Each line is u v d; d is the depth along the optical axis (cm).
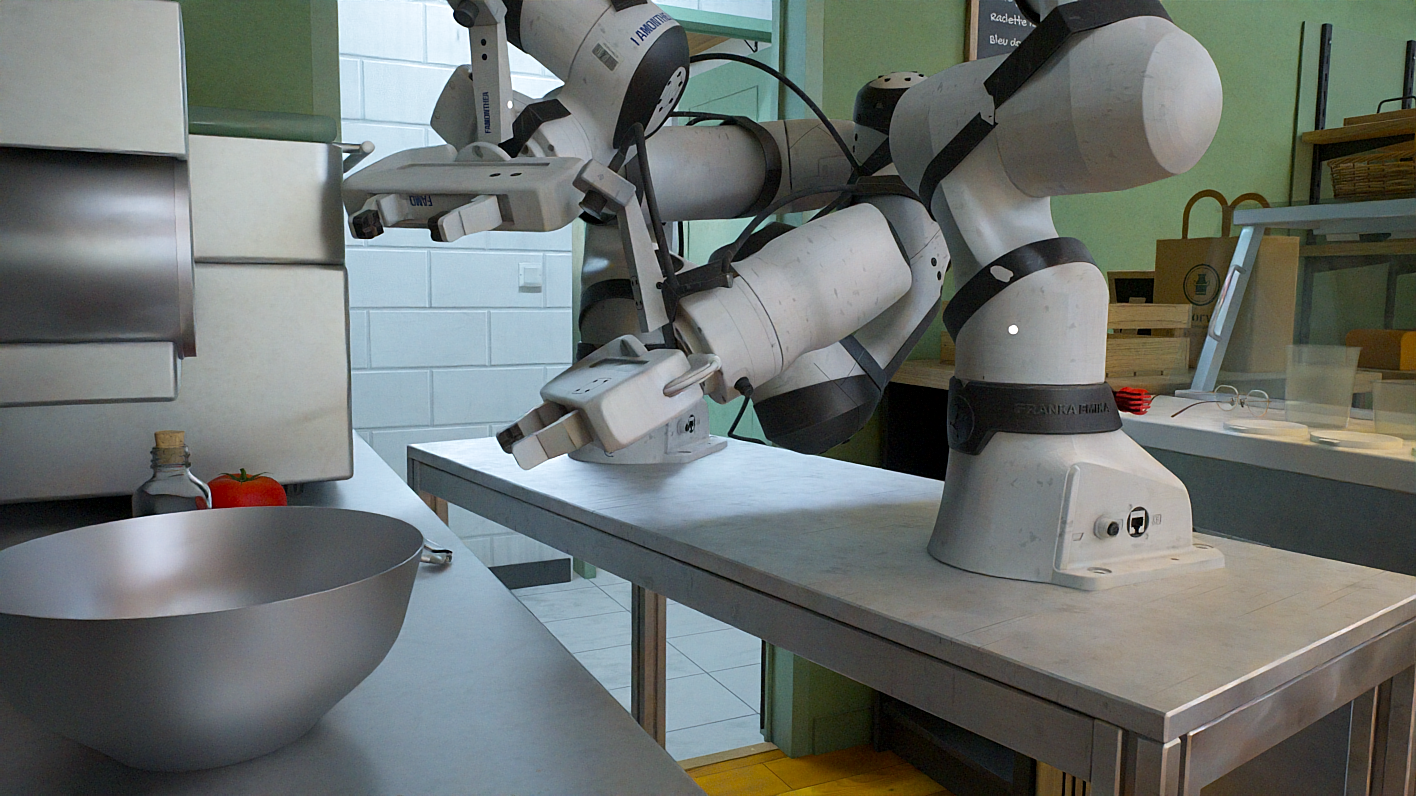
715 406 457.4
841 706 237.0
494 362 349.2
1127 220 262.2
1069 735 54.4
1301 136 287.7
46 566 42.9
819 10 215.7
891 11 223.8
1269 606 67.0
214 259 80.3
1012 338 72.6
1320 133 280.8
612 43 78.8
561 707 44.1
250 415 82.5
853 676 67.4
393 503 84.7
